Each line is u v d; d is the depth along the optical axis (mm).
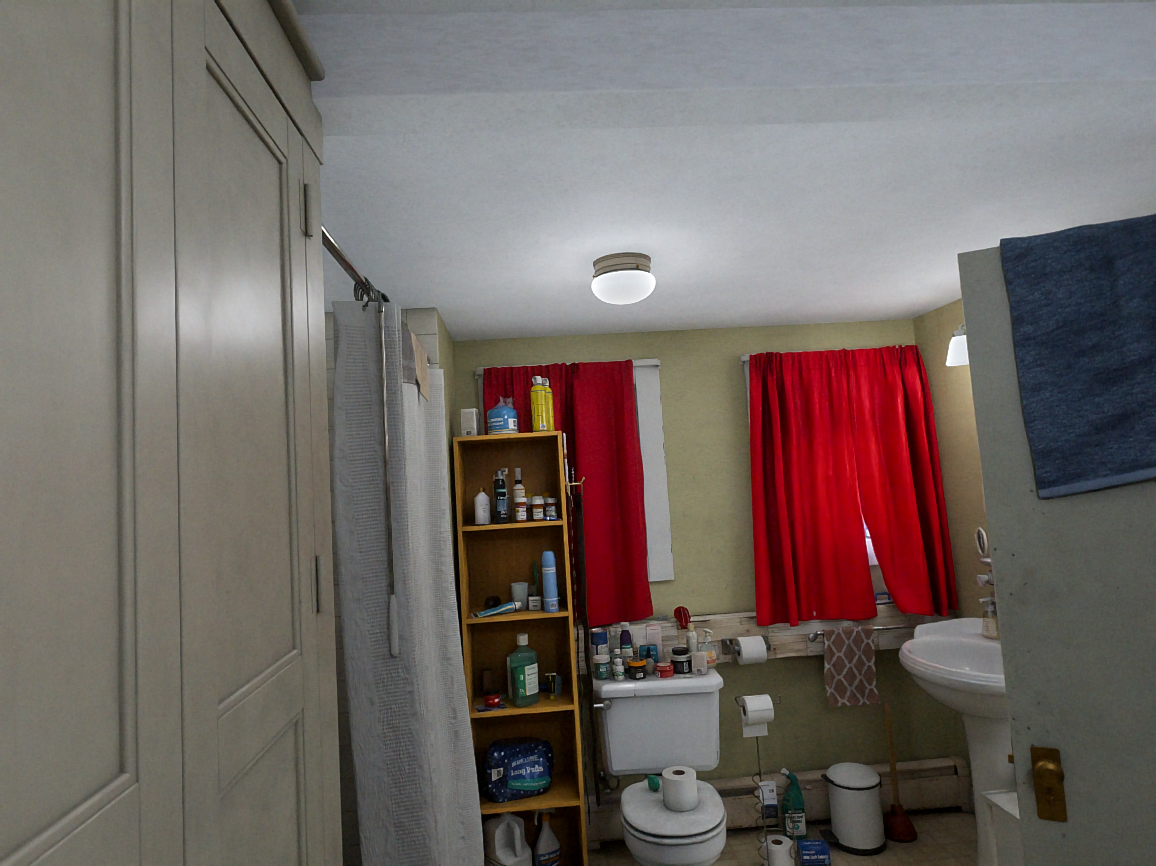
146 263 509
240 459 679
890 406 3194
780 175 1611
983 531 2851
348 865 2396
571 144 1400
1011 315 1677
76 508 426
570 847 2883
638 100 1022
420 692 1516
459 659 2421
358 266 2067
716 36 1012
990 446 1684
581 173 1535
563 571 2899
